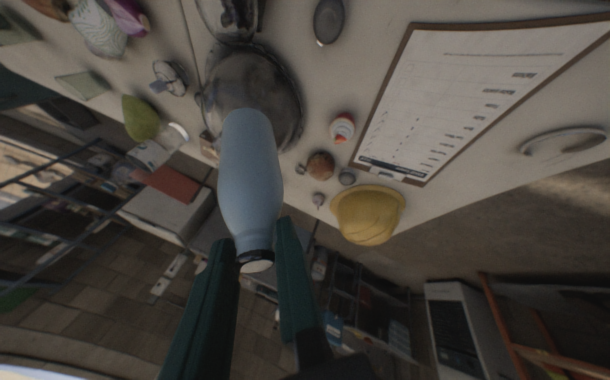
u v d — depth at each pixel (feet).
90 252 9.026
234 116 0.576
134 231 9.778
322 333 0.220
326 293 10.575
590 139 1.203
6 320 7.792
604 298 4.812
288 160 2.168
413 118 1.333
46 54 2.386
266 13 1.217
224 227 8.523
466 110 1.211
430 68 1.116
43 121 10.434
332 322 8.367
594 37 0.951
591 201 3.844
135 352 7.818
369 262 9.227
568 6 0.926
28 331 7.722
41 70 2.662
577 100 1.101
